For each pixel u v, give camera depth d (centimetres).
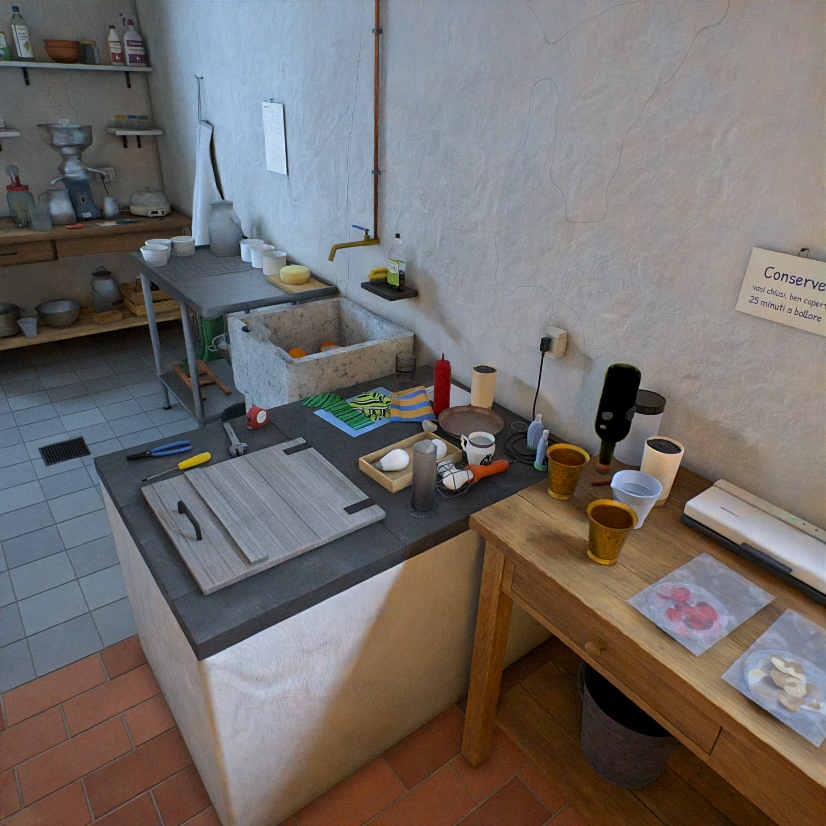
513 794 169.3
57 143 360.6
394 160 221.9
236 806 145.7
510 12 165.7
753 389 140.6
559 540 131.9
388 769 174.0
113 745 177.0
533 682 181.2
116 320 410.7
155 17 366.3
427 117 202.5
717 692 100.0
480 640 154.4
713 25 127.3
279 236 312.0
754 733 93.9
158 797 164.9
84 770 170.4
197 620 122.9
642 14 138.1
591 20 148.0
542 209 174.8
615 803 151.4
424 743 181.2
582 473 155.1
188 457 174.4
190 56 340.2
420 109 204.1
